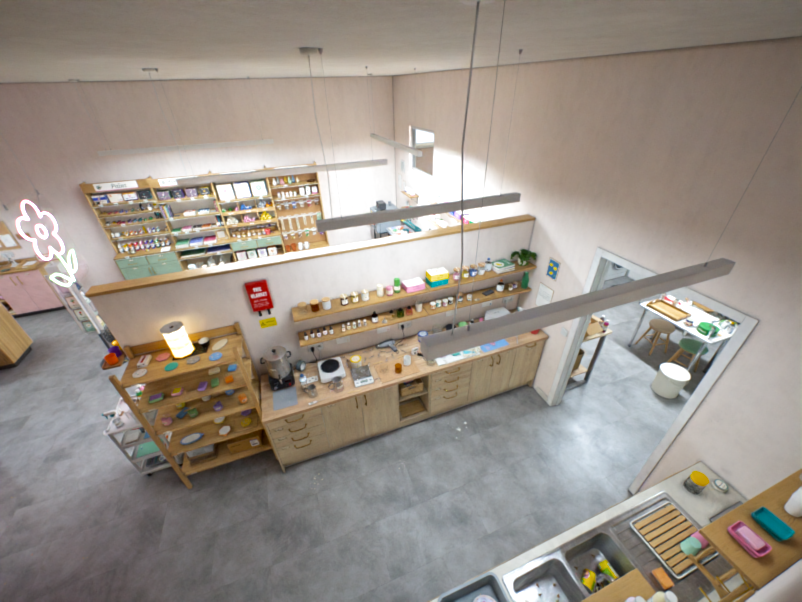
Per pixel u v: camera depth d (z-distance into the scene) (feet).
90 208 19.301
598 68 8.726
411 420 12.885
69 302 14.278
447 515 10.210
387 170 24.310
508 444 12.162
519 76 11.335
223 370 10.244
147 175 19.460
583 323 11.261
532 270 12.828
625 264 9.147
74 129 17.388
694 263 7.614
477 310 13.494
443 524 10.004
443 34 4.180
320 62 8.349
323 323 11.148
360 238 26.299
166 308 9.068
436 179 18.712
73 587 8.934
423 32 3.974
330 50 5.659
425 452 11.974
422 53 6.675
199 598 8.679
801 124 5.661
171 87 17.890
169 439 11.353
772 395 6.807
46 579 9.095
